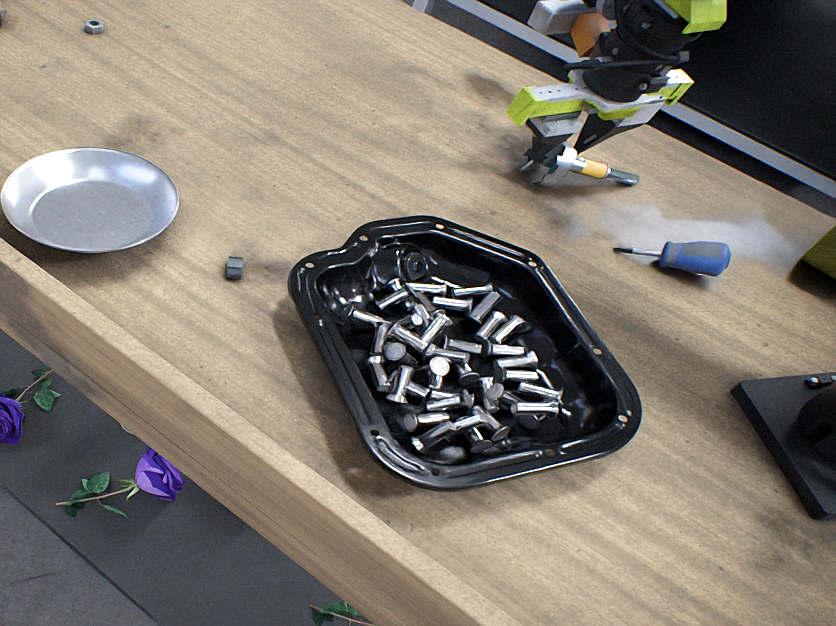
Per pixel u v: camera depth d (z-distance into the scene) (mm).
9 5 1030
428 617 584
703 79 2179
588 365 733
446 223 808
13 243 802
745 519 696
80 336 674
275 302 788
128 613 1455
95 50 992
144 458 1345
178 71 983
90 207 820
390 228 799
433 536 661
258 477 622
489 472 649
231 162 898
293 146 923
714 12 721
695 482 713
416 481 638
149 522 1378
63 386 1518
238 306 781
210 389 724
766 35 2336
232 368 739
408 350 766
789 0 2463
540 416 717
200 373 733
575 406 741
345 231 852
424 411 729
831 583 669
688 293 845
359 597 640
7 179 796
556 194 915
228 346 753
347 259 768
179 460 704
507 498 687
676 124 2437
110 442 1459
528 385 737
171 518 1385
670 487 708
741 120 2087
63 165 831
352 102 979
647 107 844
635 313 822
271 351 754
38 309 696
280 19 1066
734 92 2157
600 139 884
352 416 668
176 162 890
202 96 960
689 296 842
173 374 634
